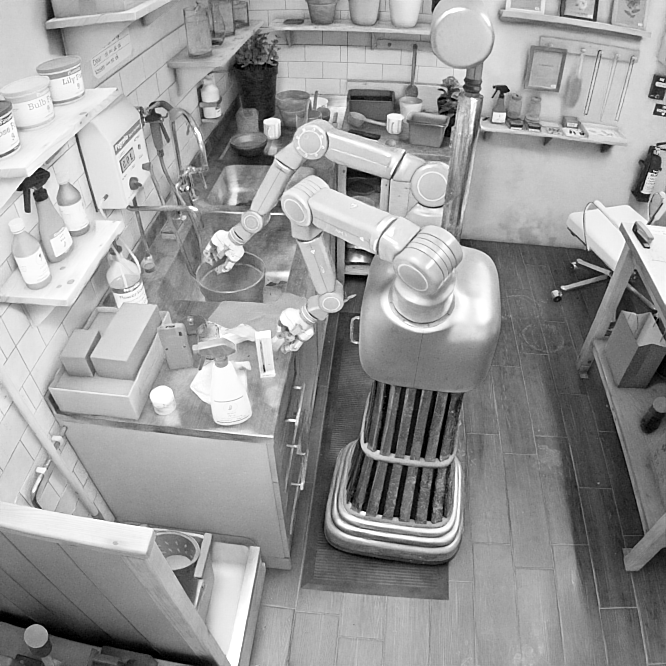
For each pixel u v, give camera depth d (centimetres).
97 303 169.7
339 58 292.3
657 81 272.3
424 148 269.0
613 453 240.3
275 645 182.3
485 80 291.9
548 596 193.0
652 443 214.0
